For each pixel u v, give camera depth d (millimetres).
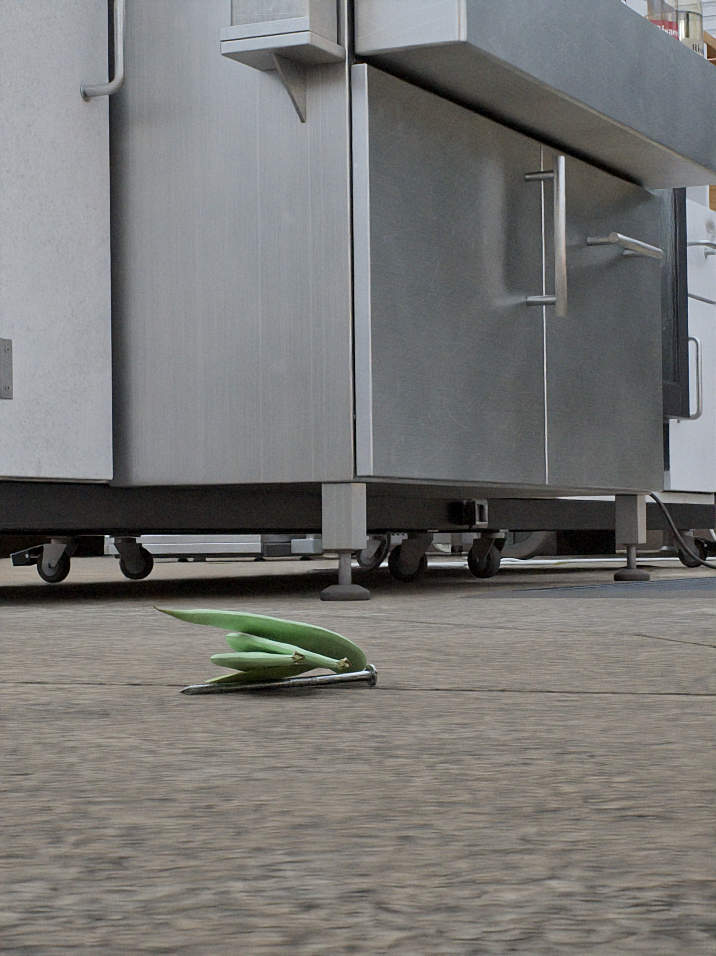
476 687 776
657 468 2651
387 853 367
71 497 1964
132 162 2012
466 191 2119
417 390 2001
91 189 1972
